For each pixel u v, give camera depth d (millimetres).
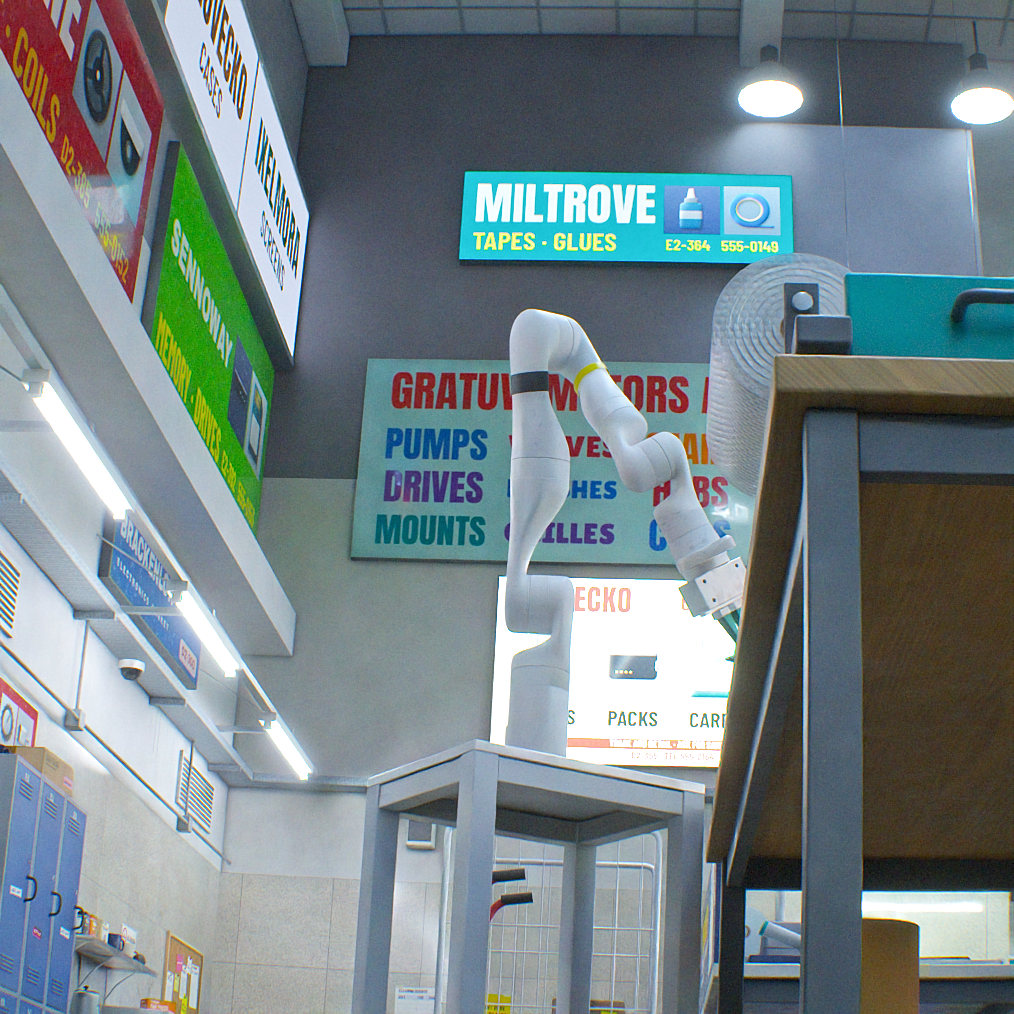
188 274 10787
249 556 11298
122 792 9862
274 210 12687
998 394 1381
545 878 11948
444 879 6851
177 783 10995
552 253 13563
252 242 12073
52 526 8052
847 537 1374
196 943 11467
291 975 11829
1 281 7856
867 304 1502
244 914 12006
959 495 1561
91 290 8035
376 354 13476
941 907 11650
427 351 13452
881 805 2621
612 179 13763
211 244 11312
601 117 14098
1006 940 11527
